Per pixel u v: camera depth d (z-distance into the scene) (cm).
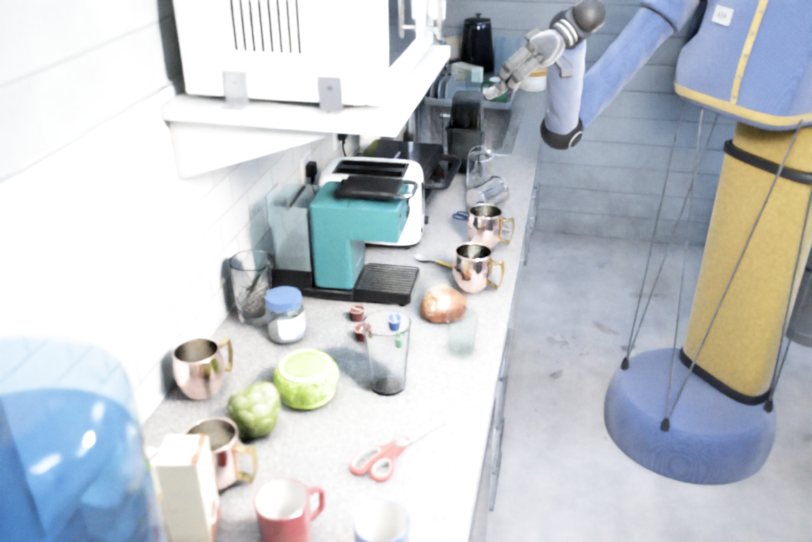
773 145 219.1
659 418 246.3
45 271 108.0
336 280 171.5
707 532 228.4
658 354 276.8
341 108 129.7
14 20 98.5
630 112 363.3
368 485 125.1
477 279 173.5
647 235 391.5
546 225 400.8
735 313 245.1
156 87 133.9
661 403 252.8
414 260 191.7
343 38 124.1
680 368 269.5
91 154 115.7
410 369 152.4
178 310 148.0
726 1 196.3
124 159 124.5
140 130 128.2
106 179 120.1
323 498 115.5
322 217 164.2
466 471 127.8
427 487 124.7
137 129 127.3
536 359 304.3
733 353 249.9
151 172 133.0
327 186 171.7
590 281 357.6
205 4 126.3
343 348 158.7
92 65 115.5
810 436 264.9
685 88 211.4
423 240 201.2
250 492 123.8
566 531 228.9
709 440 239.1
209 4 126.1
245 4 124.8
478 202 213.7
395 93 139.3
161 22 133.3
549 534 227.9
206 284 158.8
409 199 171.3
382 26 122.6
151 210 134.4
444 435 135.5
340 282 171.6
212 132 135.7
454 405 142.7
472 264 172.0
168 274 142.7
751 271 235.6
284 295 157.9
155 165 134.1
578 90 195.2
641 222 388.8
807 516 233.7
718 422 244.6
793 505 237.6
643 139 368.1
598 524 231.2
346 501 122.1
